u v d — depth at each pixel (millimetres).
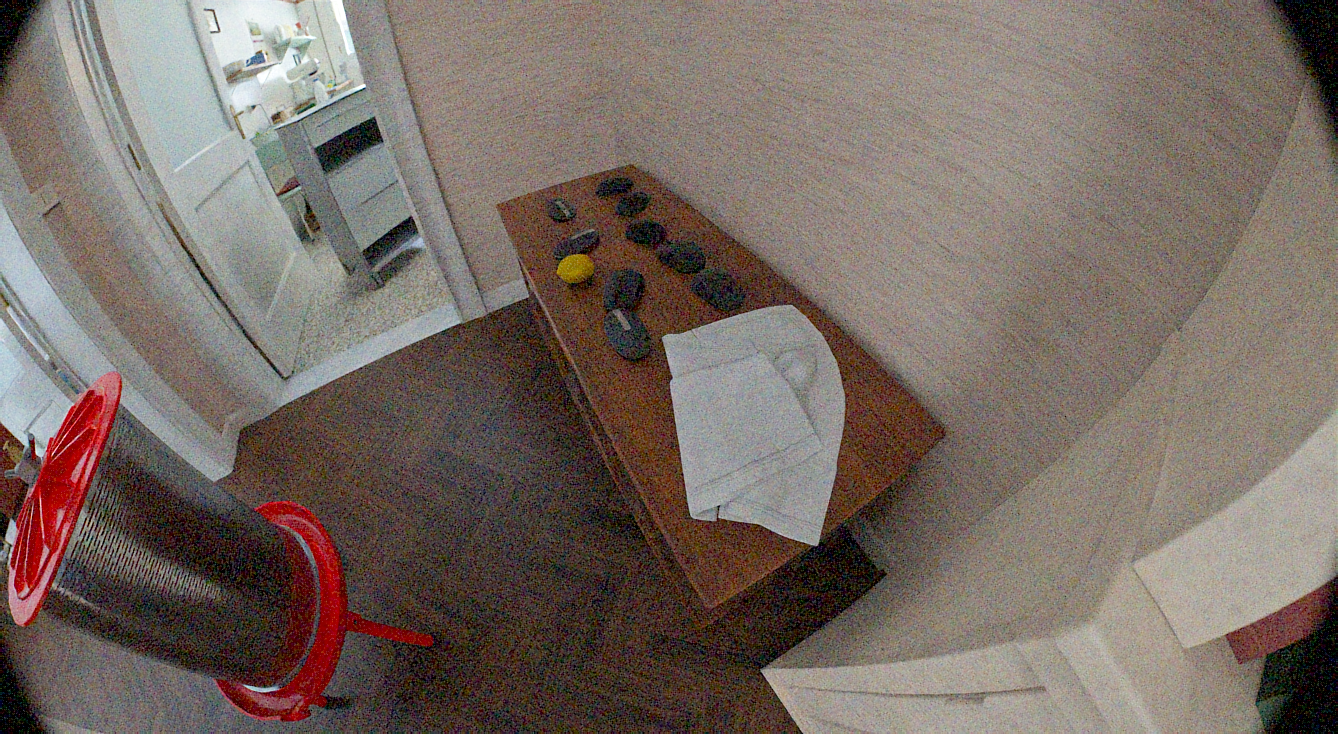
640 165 1184
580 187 1049
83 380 454
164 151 609
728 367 561
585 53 1026
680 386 547
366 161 1358
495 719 625
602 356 632
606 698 670
